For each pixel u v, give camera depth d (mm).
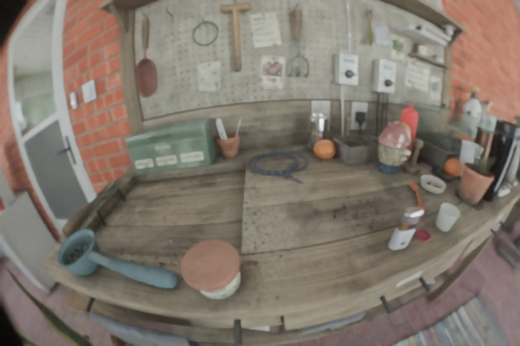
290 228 285
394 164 413
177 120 552
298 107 605
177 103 535
